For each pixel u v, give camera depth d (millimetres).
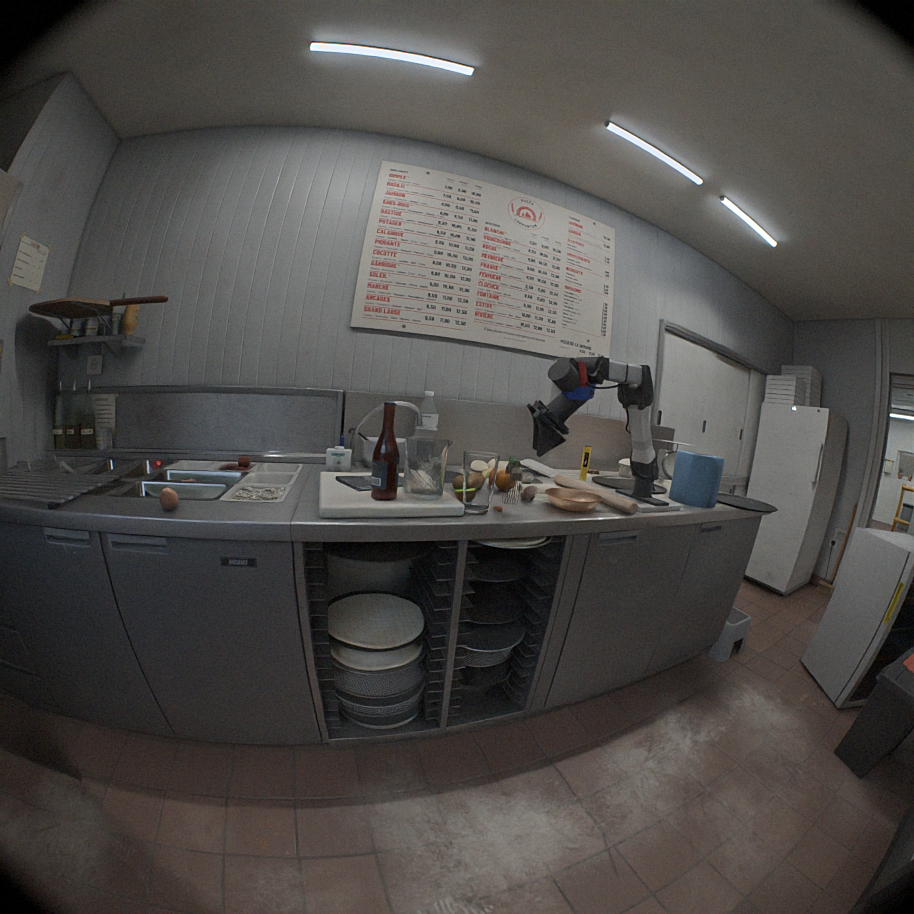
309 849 518
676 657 1305
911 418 3773
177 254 1006
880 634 805
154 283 1002
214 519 610
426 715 946
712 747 904
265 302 1202
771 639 1571
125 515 534
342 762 860
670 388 1953
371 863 517
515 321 1553
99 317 934
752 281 2011
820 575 2208
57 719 525
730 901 280
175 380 1140
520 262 1495
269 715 745
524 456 1676
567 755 964
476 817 711
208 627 653
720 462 1114
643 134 947
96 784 408
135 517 541
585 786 821
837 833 322
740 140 766
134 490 740
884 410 1686
